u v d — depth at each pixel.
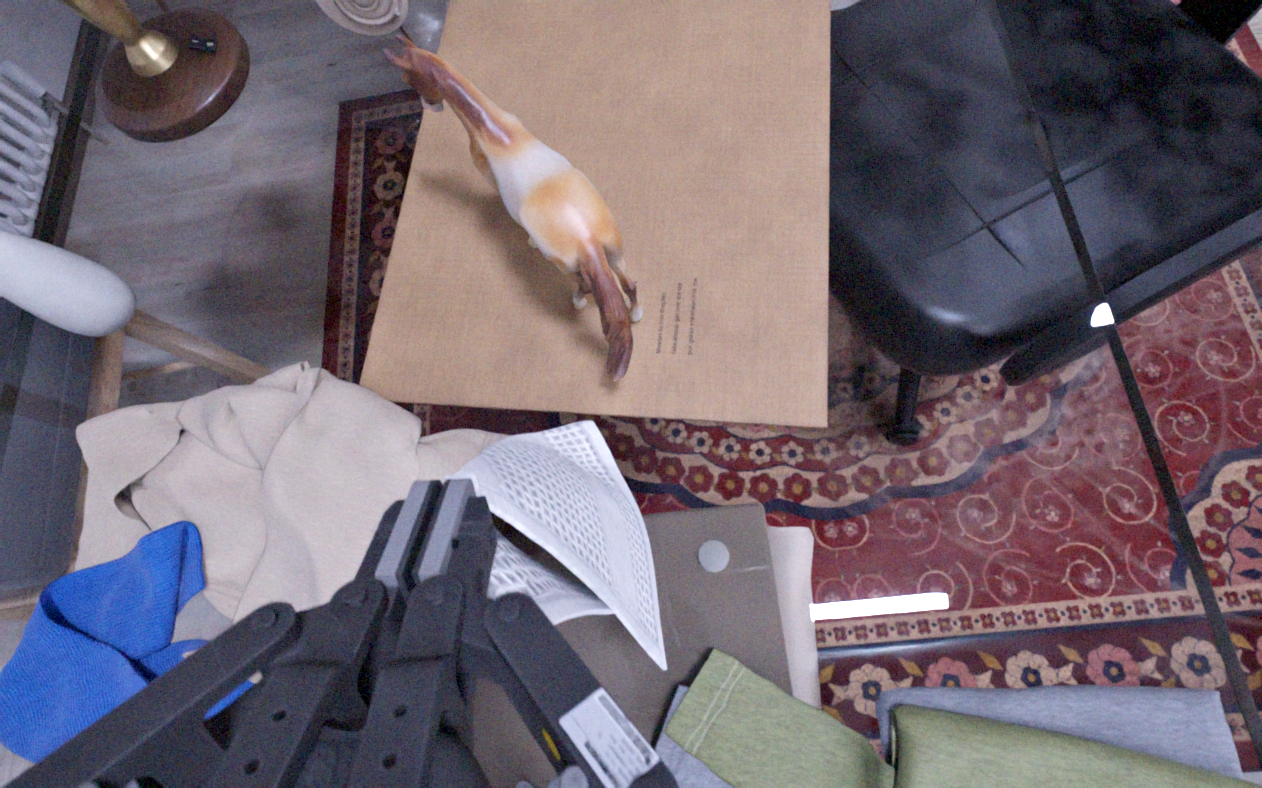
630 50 0.544
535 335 0.473
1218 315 1.147
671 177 0.499
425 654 0.128
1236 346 1.127
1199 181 0.671
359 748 0.108
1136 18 0.739
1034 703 0.348
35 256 0.457
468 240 0.507
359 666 0.131
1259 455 1.068
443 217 0.517
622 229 0.491
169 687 0.124
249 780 0.104
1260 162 0.671
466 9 0.585
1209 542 1.039
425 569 0.148
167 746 0.120
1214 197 0.667
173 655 0.427
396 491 0.435
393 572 0.148
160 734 0.118
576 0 0.570
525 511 0.220
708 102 0.516
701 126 0.510
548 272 0.488
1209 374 1.118
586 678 0.122
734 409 0.435
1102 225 0.670
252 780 0.104
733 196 0.486
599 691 0.120
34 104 1.431
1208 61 0.712
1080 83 0.715
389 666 0.121
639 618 0.312
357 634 0.133
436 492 0.175
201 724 0.124
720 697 0.382
